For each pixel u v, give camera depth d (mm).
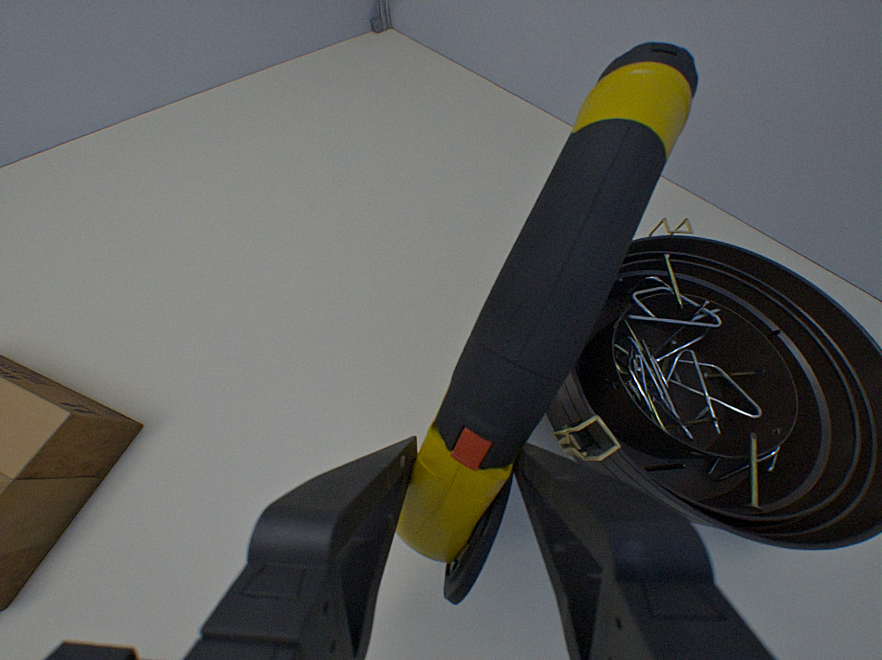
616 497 69
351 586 82
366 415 243
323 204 357
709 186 335
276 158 400
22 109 386
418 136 415
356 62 520
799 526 161
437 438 109
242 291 302
